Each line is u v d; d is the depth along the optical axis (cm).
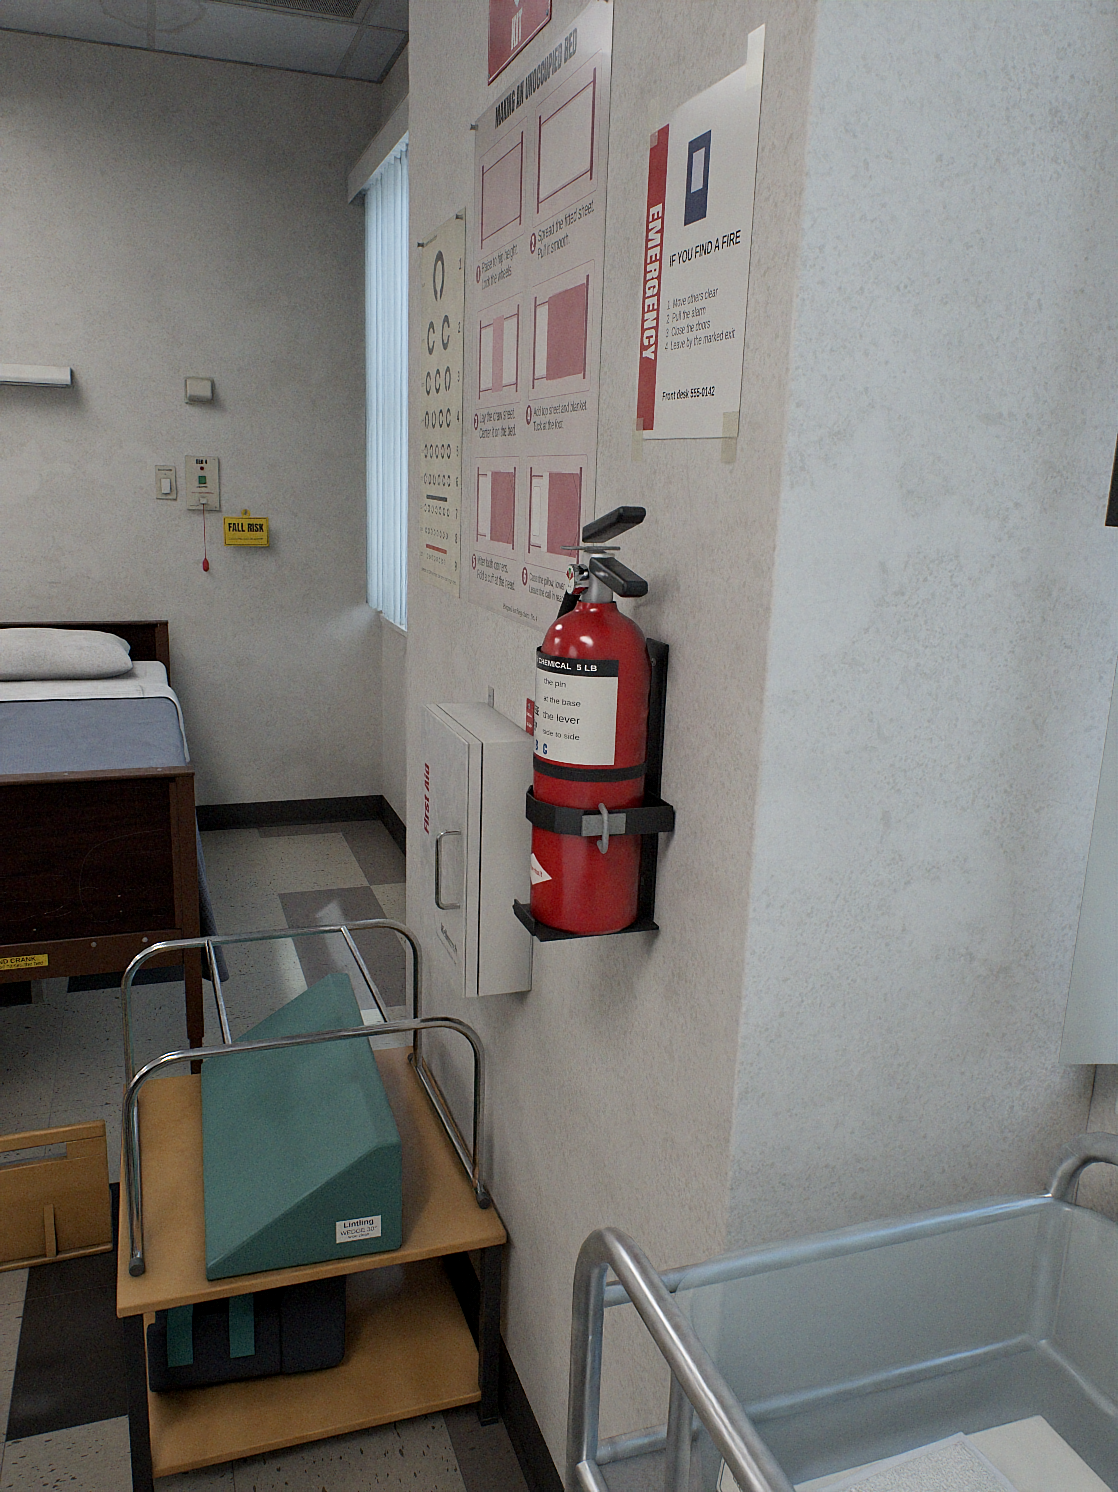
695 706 103.3
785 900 96.6
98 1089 259.6
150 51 380.5
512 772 145.3
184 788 214.4
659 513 108.7
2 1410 171.6
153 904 218.1
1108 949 101.9
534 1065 153.8
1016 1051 109.3
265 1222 153.6
